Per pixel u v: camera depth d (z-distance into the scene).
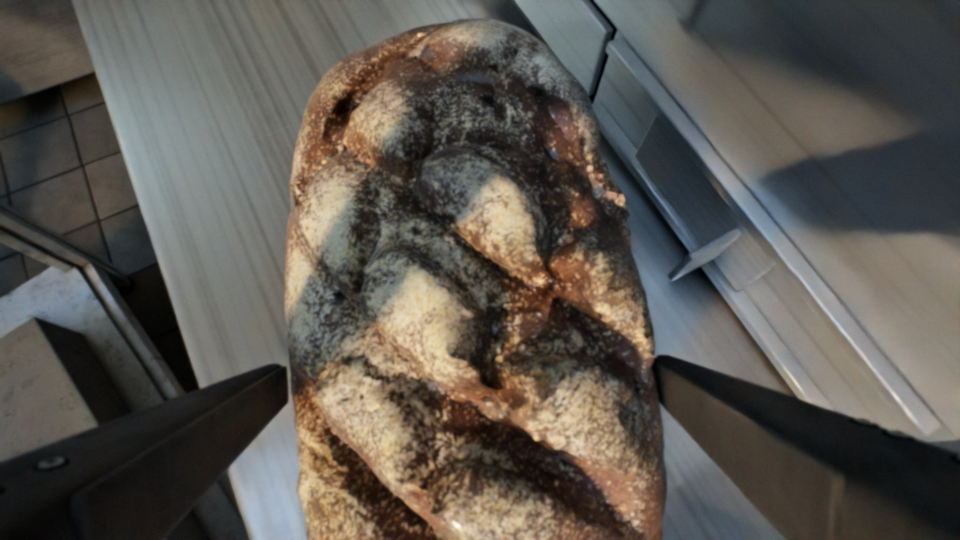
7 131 1.171
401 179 0.121
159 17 0.265
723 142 0.169
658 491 0.107
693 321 0.211
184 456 0.078
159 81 0.249
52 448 0.070
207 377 0.197
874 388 0.158
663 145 0.192
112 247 1.072
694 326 0.210
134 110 0.243
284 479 0.184
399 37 0.150
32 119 1.185
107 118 1.193
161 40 0.259
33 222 0.812
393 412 0.102
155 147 0.235
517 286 0.112
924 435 0.141
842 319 0.152
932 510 0.052
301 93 0.249
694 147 0.174
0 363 0.730
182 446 0.078
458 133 0.124
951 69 0.103
